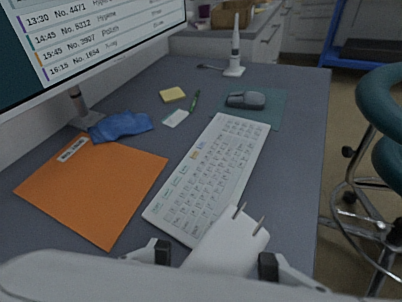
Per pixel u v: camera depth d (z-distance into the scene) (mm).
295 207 404
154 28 531
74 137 678
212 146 541
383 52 1729
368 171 1254
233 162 491
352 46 1862
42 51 349
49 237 426
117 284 93
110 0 418
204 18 1207
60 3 350
